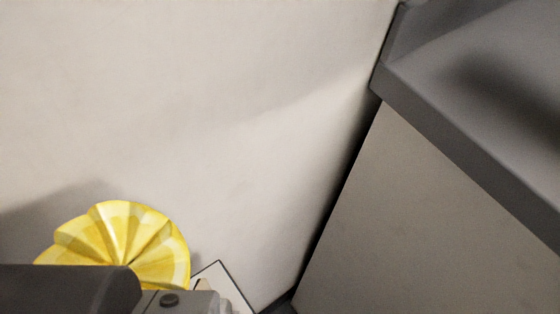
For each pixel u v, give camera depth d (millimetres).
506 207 314
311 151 422
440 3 336
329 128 408
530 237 320
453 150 333
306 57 284
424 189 402
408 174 412
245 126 299
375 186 473
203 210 356
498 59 383
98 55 174
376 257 552
